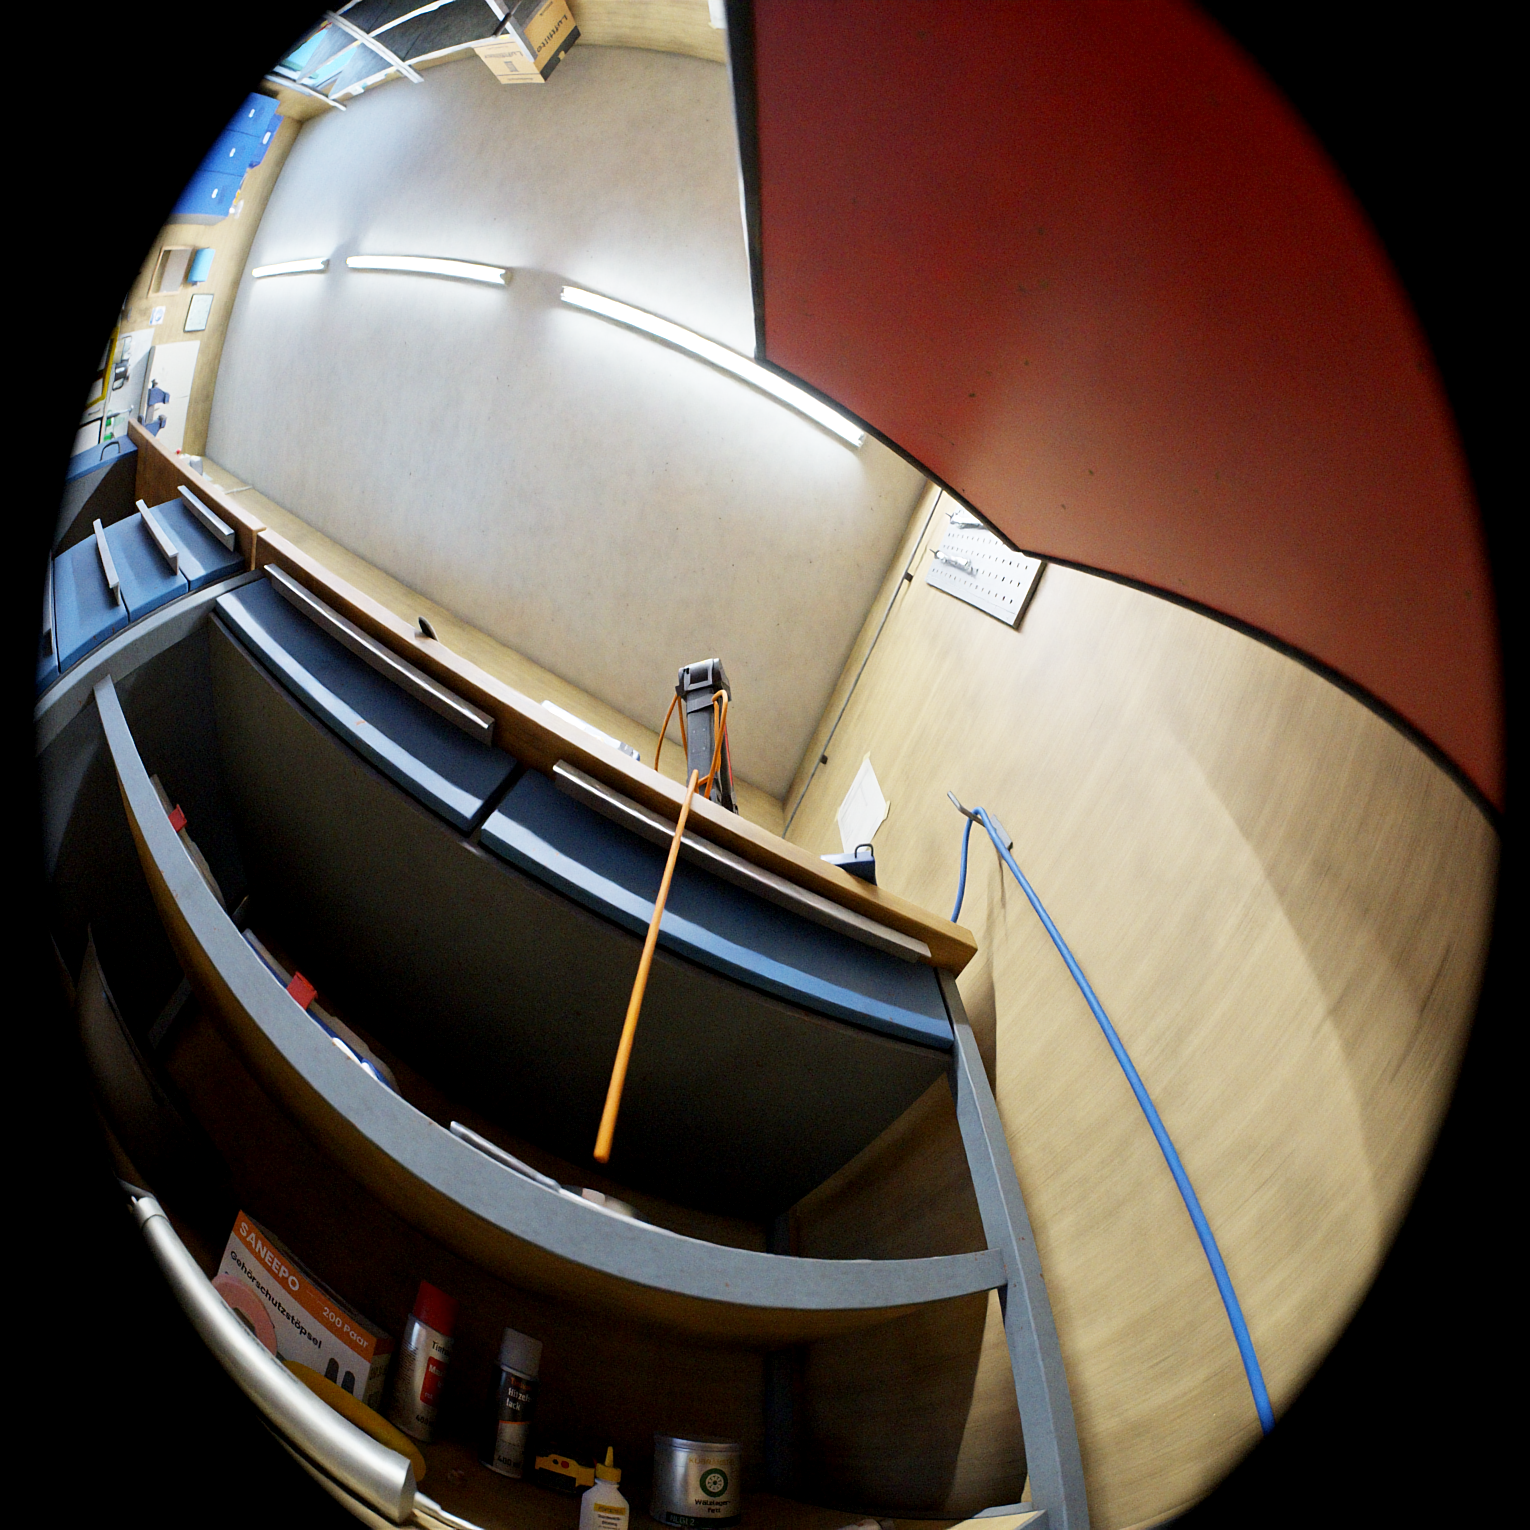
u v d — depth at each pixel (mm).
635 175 1243
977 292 157
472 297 1387
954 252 140
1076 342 138
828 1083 526
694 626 2015
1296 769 241
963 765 922
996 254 125
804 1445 375
